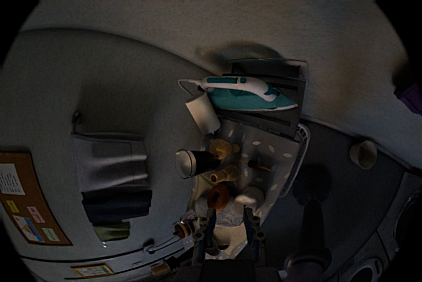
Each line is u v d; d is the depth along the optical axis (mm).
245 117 394
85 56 214
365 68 84
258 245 91
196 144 723
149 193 498
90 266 317
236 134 407
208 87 348
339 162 652
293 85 279
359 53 70
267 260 980
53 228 178
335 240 508
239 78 246
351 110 293
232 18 180
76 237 288
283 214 978
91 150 283
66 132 250
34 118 127
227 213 379
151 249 667
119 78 340
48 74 128
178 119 585
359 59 82
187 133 652
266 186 330
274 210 1051
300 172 912
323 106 455
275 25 157
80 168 267
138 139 432
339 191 619
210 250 471
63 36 106
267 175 330
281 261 857
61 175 251
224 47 325
